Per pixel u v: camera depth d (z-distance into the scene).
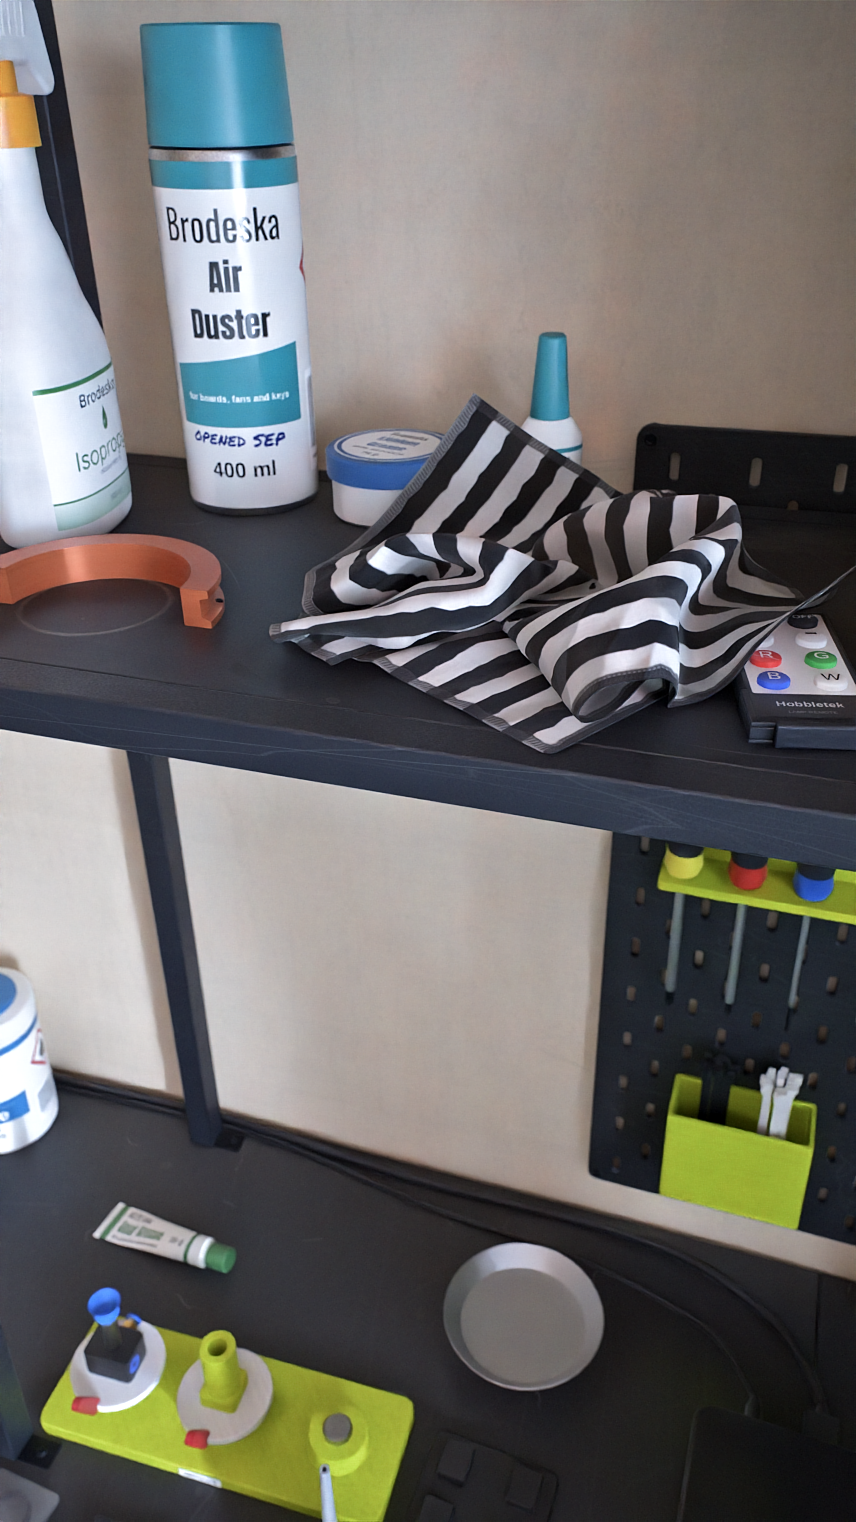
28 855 0.925
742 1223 0.870
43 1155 0.964
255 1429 0.760
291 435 0.584
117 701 0.423
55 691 0.431
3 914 0.970
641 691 0.419
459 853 0.788
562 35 0.540
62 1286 0.862
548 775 0.379
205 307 0.546
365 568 0.454
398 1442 0.751
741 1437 0.725
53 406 0.520
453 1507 0.714
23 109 0.489
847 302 0.555
